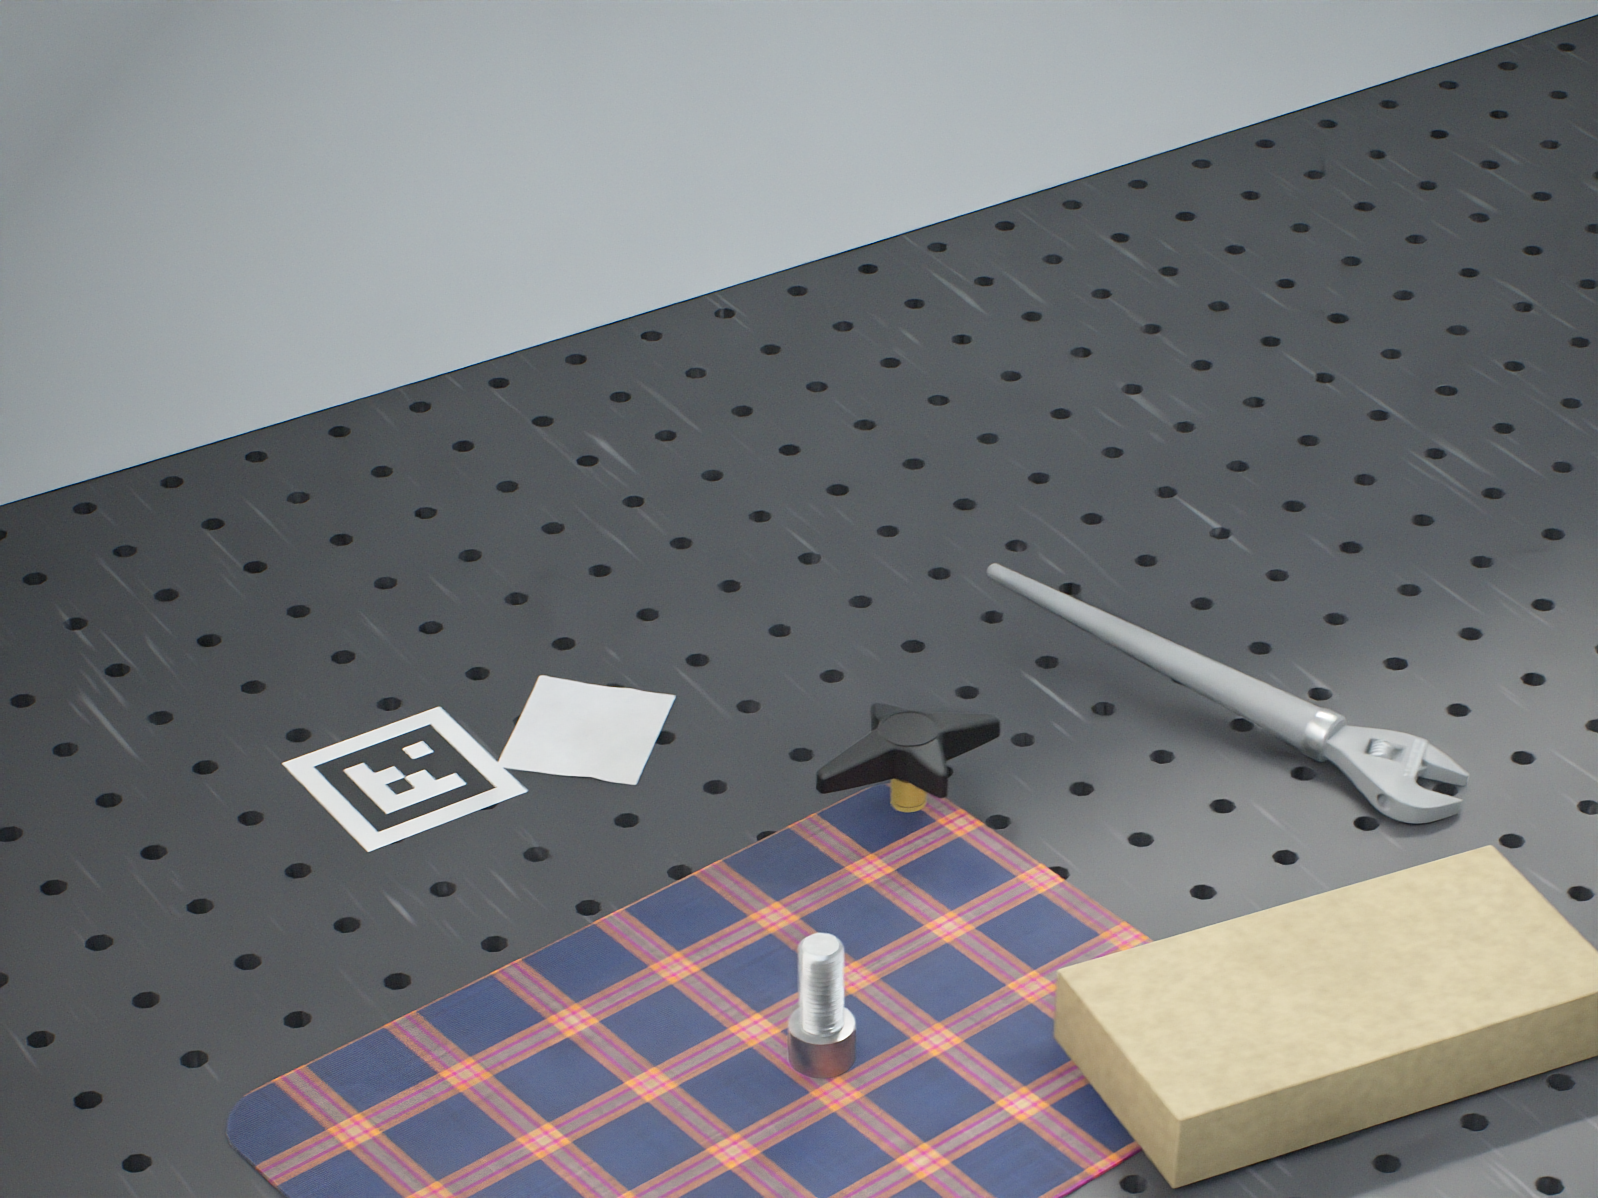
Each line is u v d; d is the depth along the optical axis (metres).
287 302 2.133
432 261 2.174
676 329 2.267
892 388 2.219
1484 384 2.236
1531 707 1.978
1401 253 2.359
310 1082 1.722
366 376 2.189
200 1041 1.746
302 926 1.813
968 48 2.320
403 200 2.143
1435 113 2.507
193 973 1.784
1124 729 1.955
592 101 2.182
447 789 1.901
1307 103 2.509
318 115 2.084
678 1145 1.694
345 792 1.897
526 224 2.198
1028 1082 1.733
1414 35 2.534
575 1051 1.743
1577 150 2.470
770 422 2.186
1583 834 1.893
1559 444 2.185
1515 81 2.546
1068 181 2.422
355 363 2.180
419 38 2.096
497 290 2.210
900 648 2.009
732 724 1.951
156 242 2.067
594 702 1.962
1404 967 1.741
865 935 1.815
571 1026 1.757
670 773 1.917
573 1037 1.751
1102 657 2.006
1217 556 2.086
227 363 2.131
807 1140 1.698
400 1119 1.704
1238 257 2.351
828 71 2.268
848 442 2.171
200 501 2.105
